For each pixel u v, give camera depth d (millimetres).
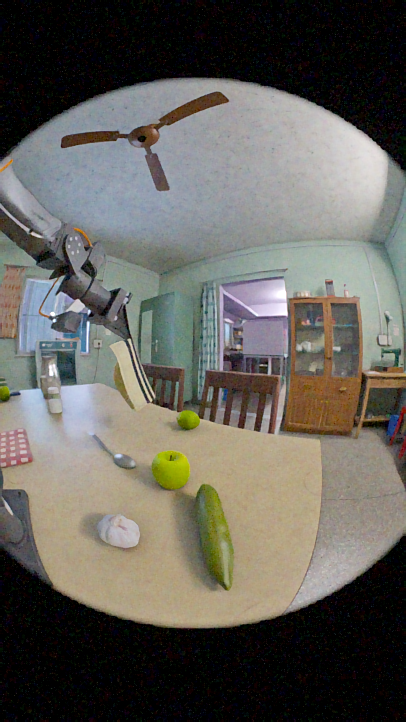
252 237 2003
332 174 492
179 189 1158
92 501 150
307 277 1831
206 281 2694
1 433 181
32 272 1355
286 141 360
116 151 516
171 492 209
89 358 2299
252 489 209
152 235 2015
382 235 822
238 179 973
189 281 2996
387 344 1168
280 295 4513
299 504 148
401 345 1004
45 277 1551
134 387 375
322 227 1350
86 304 265
